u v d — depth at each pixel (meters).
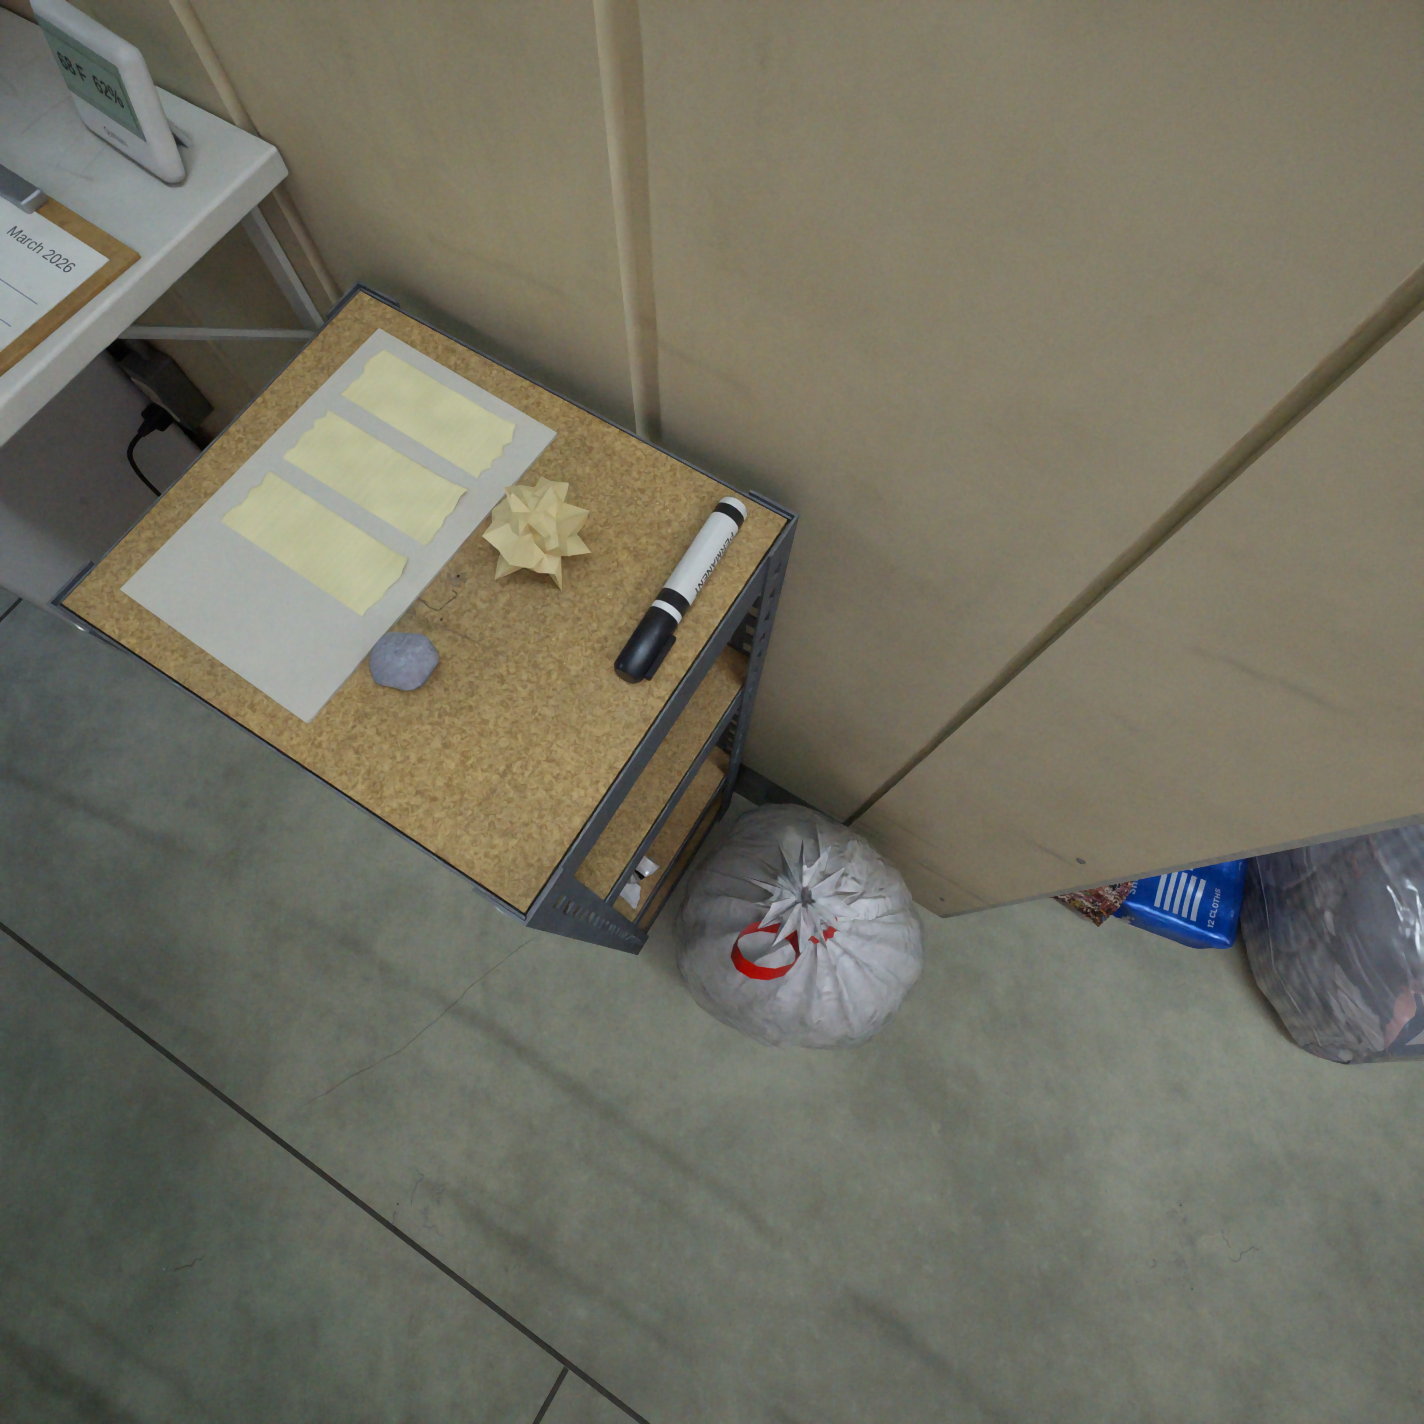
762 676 0.834
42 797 1.370
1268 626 0.391
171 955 1.290
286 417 0.514
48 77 0.525
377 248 0.550
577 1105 1.223
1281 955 1.179
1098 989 1.277
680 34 0.305
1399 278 0.245
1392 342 0.260
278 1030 1.256
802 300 0.382
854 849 0.870
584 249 0.436
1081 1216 1.179
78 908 1.313
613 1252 1.163
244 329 0.642
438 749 0.446
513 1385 1.114
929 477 0.437
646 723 0.451
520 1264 1.158
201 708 1.420
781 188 0.337
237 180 0.498
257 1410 1.104
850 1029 0.849
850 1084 1.233
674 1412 1.104
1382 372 0.269
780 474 0.512
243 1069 1.238
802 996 0.822
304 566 0.477
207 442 1.351
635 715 0.452
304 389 0.521
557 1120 1.217
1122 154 0.258
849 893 0.729
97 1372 1.117
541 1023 1.260
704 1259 1.161
